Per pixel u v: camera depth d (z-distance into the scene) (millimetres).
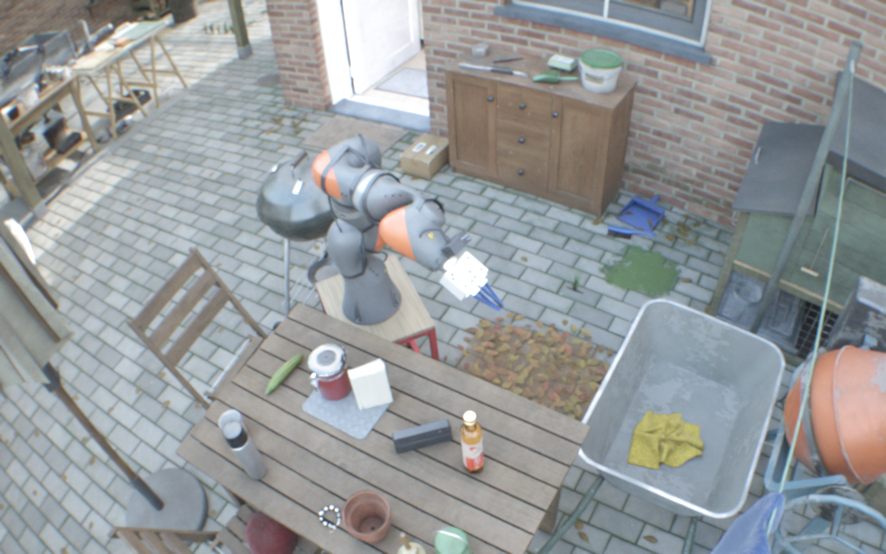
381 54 4676
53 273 3585
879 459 1738
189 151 4329
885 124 2318
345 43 4547
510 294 3381
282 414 2069
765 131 2990
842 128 2224
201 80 5123
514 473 1959
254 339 2622
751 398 2500
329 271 3130
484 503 1901
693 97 3187
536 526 1860
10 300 1391
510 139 3558
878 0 2181
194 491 2633
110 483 2699
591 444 2298
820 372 1857
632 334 2453
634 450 2448
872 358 1778
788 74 2783
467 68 3318
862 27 2346
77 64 4096
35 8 4964
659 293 3397
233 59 5357
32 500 2610
